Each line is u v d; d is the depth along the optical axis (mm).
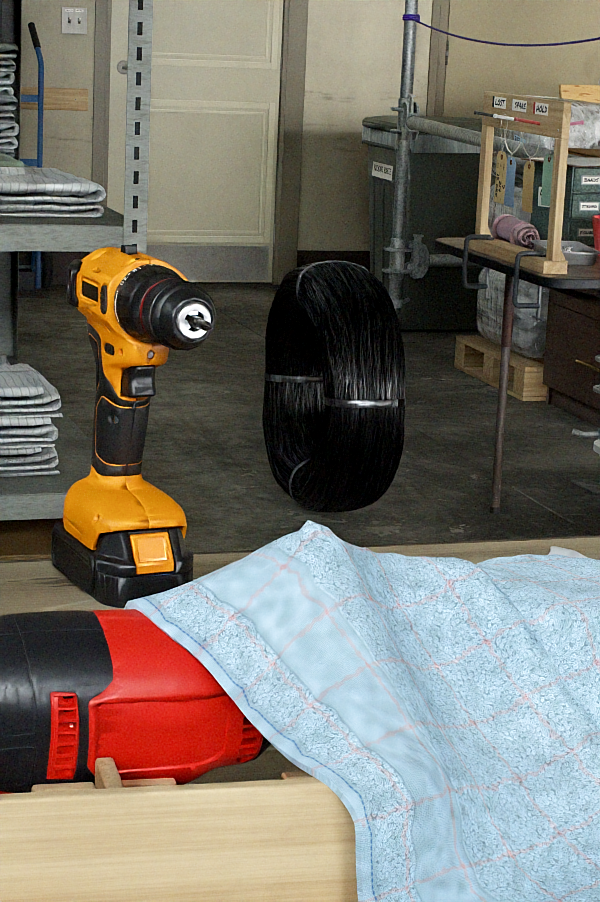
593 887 887
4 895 827
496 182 4649
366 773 854
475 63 9429
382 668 907
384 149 8110
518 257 4498
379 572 974
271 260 9361
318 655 905
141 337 1250
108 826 831
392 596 971
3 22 4131
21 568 1364
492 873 883
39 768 922
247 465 5687
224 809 842
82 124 8935
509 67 9486
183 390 6737
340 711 883
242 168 9215
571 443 6178
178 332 1200
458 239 5053
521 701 962
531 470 5786
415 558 999
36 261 8758
